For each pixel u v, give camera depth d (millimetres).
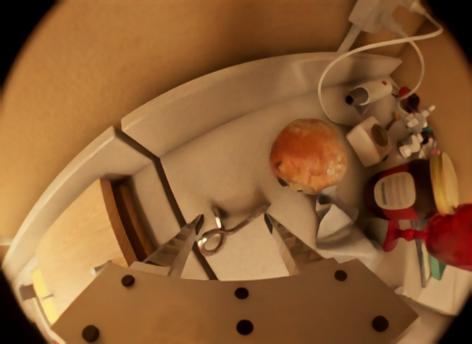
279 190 176
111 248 99
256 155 186
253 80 138
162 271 62
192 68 122
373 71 227
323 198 164
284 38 127
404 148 190
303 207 172
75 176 98
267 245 160
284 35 122
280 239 105
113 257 97
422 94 218
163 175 195
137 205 164
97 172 120
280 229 123
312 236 164
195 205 168
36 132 50
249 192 174
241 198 172
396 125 225
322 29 122
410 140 173
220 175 178
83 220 102
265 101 189
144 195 167
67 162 105
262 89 160
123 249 104
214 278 163
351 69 189
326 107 214
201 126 172
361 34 136
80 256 91
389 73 278
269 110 205
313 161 129
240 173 180
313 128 132
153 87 117
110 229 103
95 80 69
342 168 130
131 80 94
